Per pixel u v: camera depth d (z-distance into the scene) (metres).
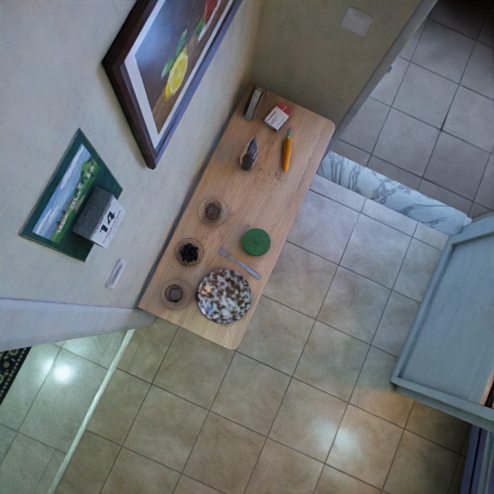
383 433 2.322
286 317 2.378
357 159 2.556
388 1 1.217
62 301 0.862
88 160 0.682
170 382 2.277
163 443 2.228
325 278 2.429
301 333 2.371
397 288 2.453
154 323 2.318
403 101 2.639
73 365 2.253
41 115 0.511
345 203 2.508
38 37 0.445
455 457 2.332
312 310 2.395
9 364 2.227
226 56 1.280
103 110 0.662
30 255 0.643
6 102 0.442
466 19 2.764
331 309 2.404
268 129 1.742
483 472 2.136
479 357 1.752
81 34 0.517
